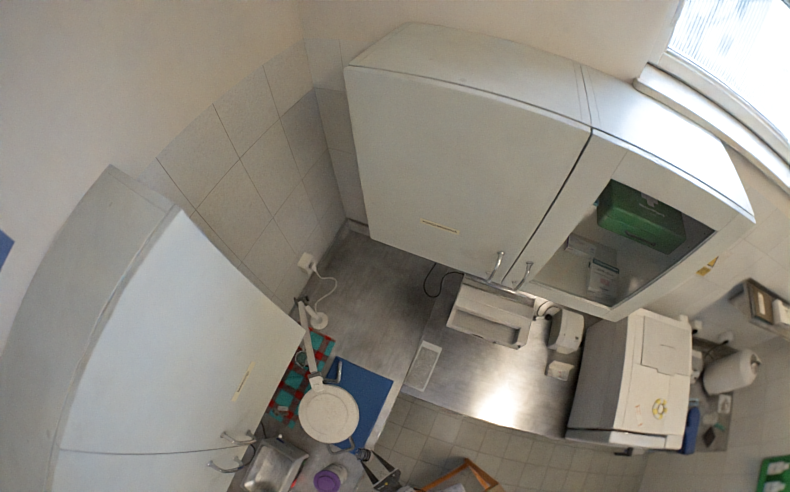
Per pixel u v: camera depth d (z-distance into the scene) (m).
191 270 0.353
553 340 1.263
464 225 0.728
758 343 0.887
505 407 1.161
